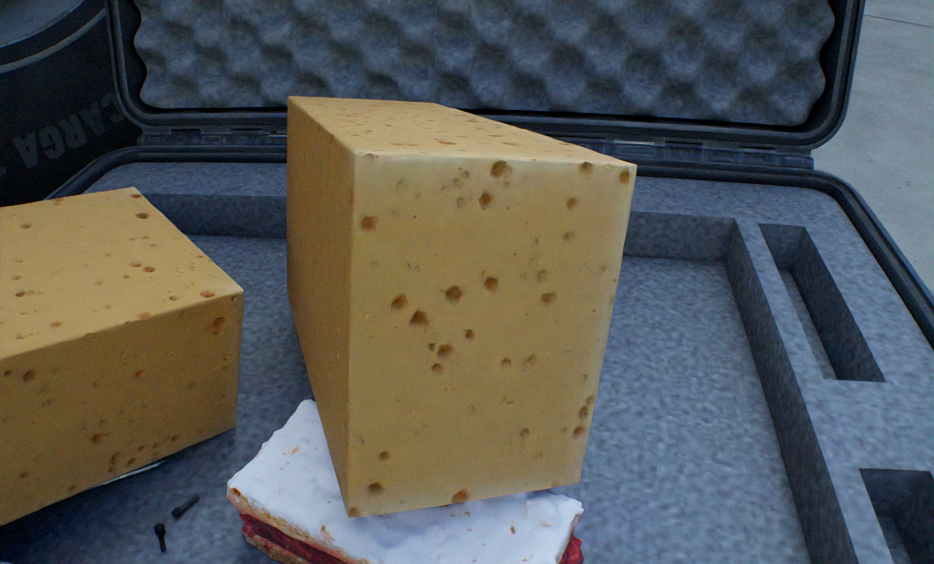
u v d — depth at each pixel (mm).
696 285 351
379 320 154
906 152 607
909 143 625
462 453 177
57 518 236
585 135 407
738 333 318
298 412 228
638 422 274
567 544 191
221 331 240
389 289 151
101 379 208
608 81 401
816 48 377
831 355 298
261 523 215
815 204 362
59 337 190
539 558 180
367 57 414
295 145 260
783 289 296
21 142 478
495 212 153
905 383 244
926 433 223
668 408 279
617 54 401
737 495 242
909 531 217
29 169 492
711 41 383
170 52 435
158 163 425
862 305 286
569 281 168
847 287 297
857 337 273
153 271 232
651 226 360
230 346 247
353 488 170
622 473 253
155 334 216
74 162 524
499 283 161
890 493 220
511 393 175
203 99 433
